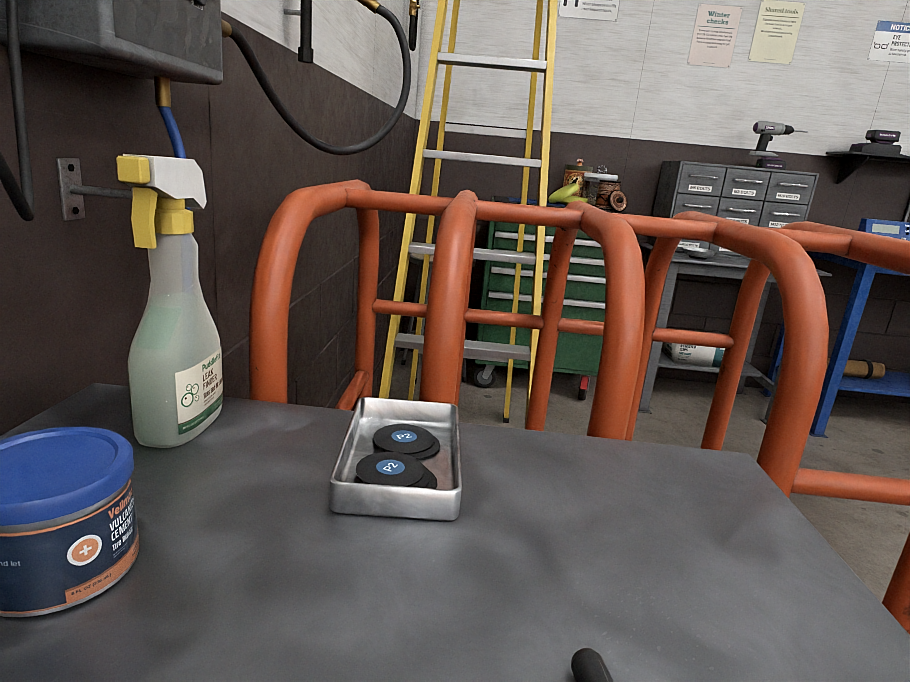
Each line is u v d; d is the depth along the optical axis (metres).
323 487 0.466
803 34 2.880
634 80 2.993
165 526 0.403
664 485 0.515
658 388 3.293
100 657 0.299
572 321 1.375
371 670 0.306
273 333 0.719
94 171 0.611
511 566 0.394
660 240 1.257
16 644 0.302
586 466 0.536
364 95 1.843
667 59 2.954
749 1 2.853
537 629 0.343
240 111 0.949
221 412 0.576
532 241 2.765
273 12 1.043
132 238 0.689
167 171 0.453
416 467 0.486
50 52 0.495
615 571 0.399
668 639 0.345
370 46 1.857
